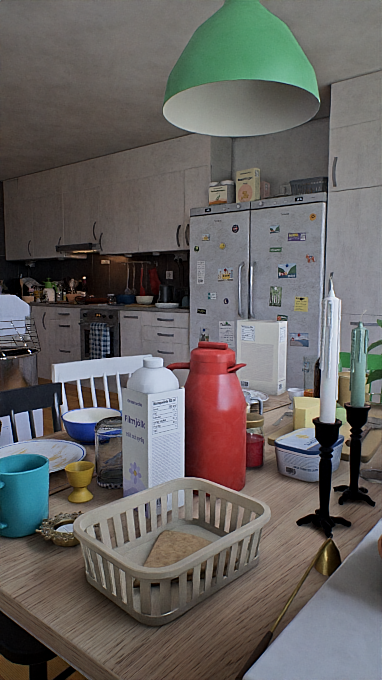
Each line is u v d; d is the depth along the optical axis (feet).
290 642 1.074
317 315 11.247
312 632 1.105
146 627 1.642
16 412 4.173
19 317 10.067
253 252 12.183
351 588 1.268
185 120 3.818
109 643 1.568
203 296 13.282
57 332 17.837
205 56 2.994
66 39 8.897
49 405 4.403
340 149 10.761
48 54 9.474
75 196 17.898
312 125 13.176
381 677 0.978
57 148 15.905
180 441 2.510
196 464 2.651
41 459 2.399
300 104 3.663
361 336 2.514
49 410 14.075
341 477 2.949
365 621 1.142
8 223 20.825
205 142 14.067
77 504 2.569
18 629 2.980
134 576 1.617
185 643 1.569
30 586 1.864
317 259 11.138
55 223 18.777
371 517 2.436
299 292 11.485
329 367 2.219
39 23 8.360
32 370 10.387
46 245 19.253
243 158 14.607
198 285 13.360
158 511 2.451
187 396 2.682
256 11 3.094
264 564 2.019
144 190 15.712
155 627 1.642
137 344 15.266
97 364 5.885
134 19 8.223
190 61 3.063
